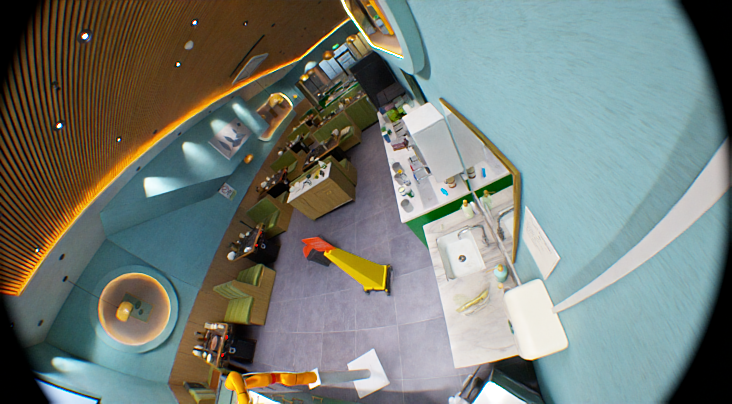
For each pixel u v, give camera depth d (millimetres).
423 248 2351
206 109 3472
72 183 845
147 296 2341
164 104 1826
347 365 1878
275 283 3771
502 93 306
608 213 145
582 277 233
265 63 4831
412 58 673
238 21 1778
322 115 7582
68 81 419
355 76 3239
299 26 4008
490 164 561
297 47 6329
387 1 443
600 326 177
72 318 1056
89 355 1027
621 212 122
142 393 1122
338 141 4388
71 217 989
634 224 104
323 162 3564
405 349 1682
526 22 145
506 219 636
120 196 1841
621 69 70
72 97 501
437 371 1369
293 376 1074
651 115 60
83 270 1489
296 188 3937
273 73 6973
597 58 88
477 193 1082
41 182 479
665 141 54
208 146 3676
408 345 1695
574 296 249
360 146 5271
